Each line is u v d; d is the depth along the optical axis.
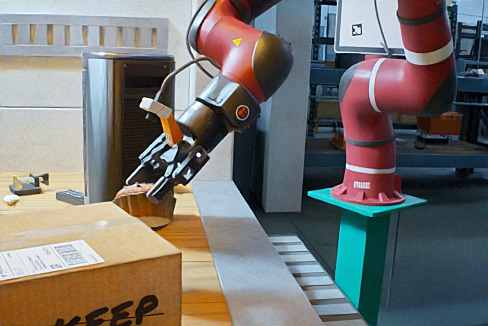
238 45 0.818
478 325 1.811
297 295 0.798
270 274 0.874
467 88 3.692
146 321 0.508
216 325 0.694
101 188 1.003
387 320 1.834
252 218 1.185
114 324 0.486
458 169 4.657
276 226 2.869
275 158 3.065
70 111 1.517
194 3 1.427
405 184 4.055
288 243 1.603
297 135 3.060
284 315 0.731
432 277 2.236
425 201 1.400
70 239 0.531
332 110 6.714
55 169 1.546
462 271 2.312
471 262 2.427
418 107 1.166
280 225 2.890
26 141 1.511
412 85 1.141
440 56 1.062
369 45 1.330
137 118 1.006
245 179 3.169
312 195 1.434
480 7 13.946
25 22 1.425
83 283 0.461
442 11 1.005
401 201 1.357
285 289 0.818
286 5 2.878
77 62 1.490
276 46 0.808
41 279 0.437
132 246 0.522
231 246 0.999
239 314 0.728
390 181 1.364
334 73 3.473
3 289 0.418
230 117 0.770
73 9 1.455
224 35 0.833
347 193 1.390
